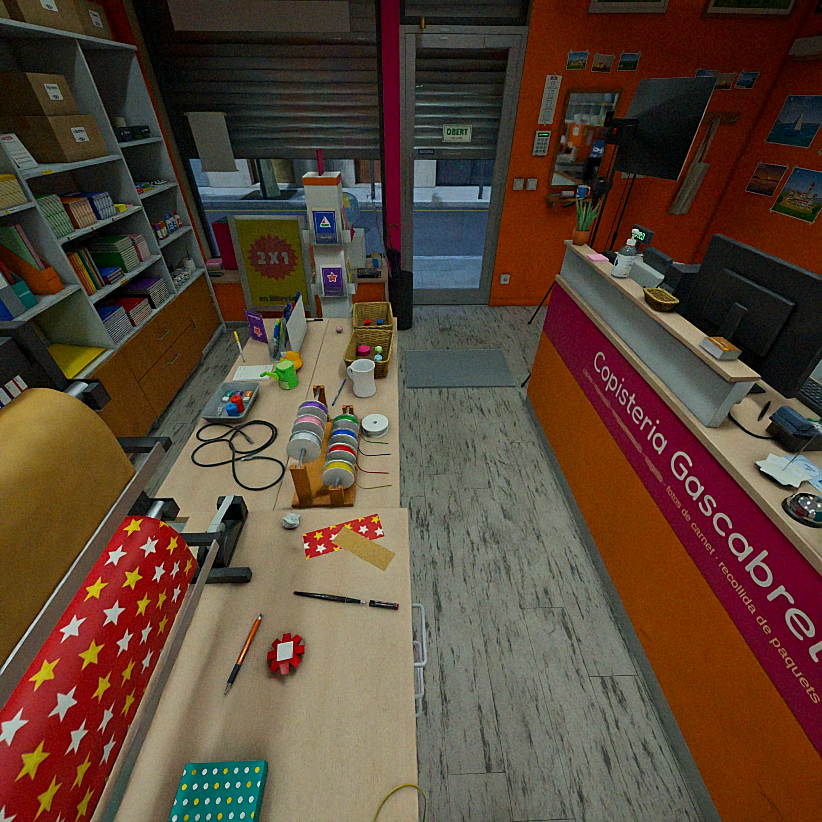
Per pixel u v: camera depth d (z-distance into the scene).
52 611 0.382
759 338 1.168
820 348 1.013
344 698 0.674
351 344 1.603
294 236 3.147
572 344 1.996
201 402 2.771
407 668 0.710
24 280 1.783
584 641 1.559
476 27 2.765
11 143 1.721
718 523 1.099
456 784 1.231
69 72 2.007
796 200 2.844
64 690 0.449
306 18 2.797
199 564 0.831
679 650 1.261
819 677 0.839
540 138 3.153
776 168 2.989
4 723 0.414
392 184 3.354
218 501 0.926
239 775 0.568
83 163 1.968
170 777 0.595
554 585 1.739
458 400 2.806
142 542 0.595
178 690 0.682
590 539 1.854
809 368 1.051
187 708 0.662
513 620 1.621
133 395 2.286
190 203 3.437
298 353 1.555
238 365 1.605
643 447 1.430
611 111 3.055
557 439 2.202
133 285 2.539
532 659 1.508
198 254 3.137
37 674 0.450
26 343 0.454
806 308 1.039
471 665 1.491
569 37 2.791
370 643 0.743
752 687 1.000
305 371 1.572
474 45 2.825
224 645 0.739
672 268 1.507
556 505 2.082
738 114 3.099
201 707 0.663
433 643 1.551
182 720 0.649
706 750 1.155
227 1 2.731
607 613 1.645
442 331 3.640
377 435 1.268
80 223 1.974
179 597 0.657
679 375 1.269
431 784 1.231
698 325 1.441
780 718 0.927
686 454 1.217
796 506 0.905
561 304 2.121
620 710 1.383
